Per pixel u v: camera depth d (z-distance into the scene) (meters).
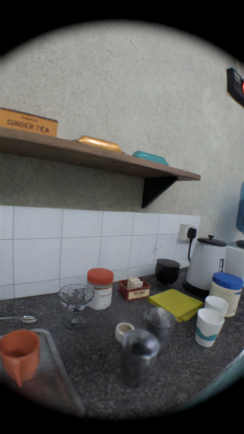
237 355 0.373
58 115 0.534
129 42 0.609
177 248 0.928
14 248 0.520
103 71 0.581
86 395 0.271
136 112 0.680
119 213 0.700
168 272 0.709
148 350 0.330
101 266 0.695
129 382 0.291
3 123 0.355
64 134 0.555
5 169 0.484
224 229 1.197
